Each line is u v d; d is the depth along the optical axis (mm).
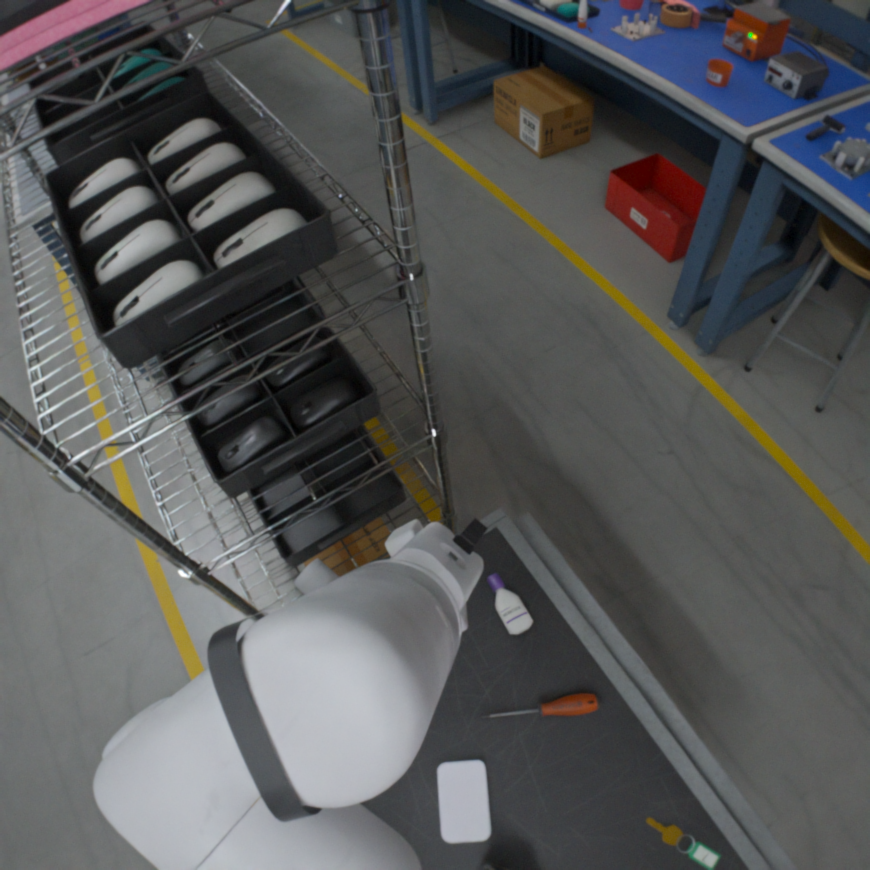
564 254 2363
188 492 1969
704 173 2585
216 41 3806
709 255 1786
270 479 1309
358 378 998
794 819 1323
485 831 642
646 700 733
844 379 1974
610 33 1654
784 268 2257
